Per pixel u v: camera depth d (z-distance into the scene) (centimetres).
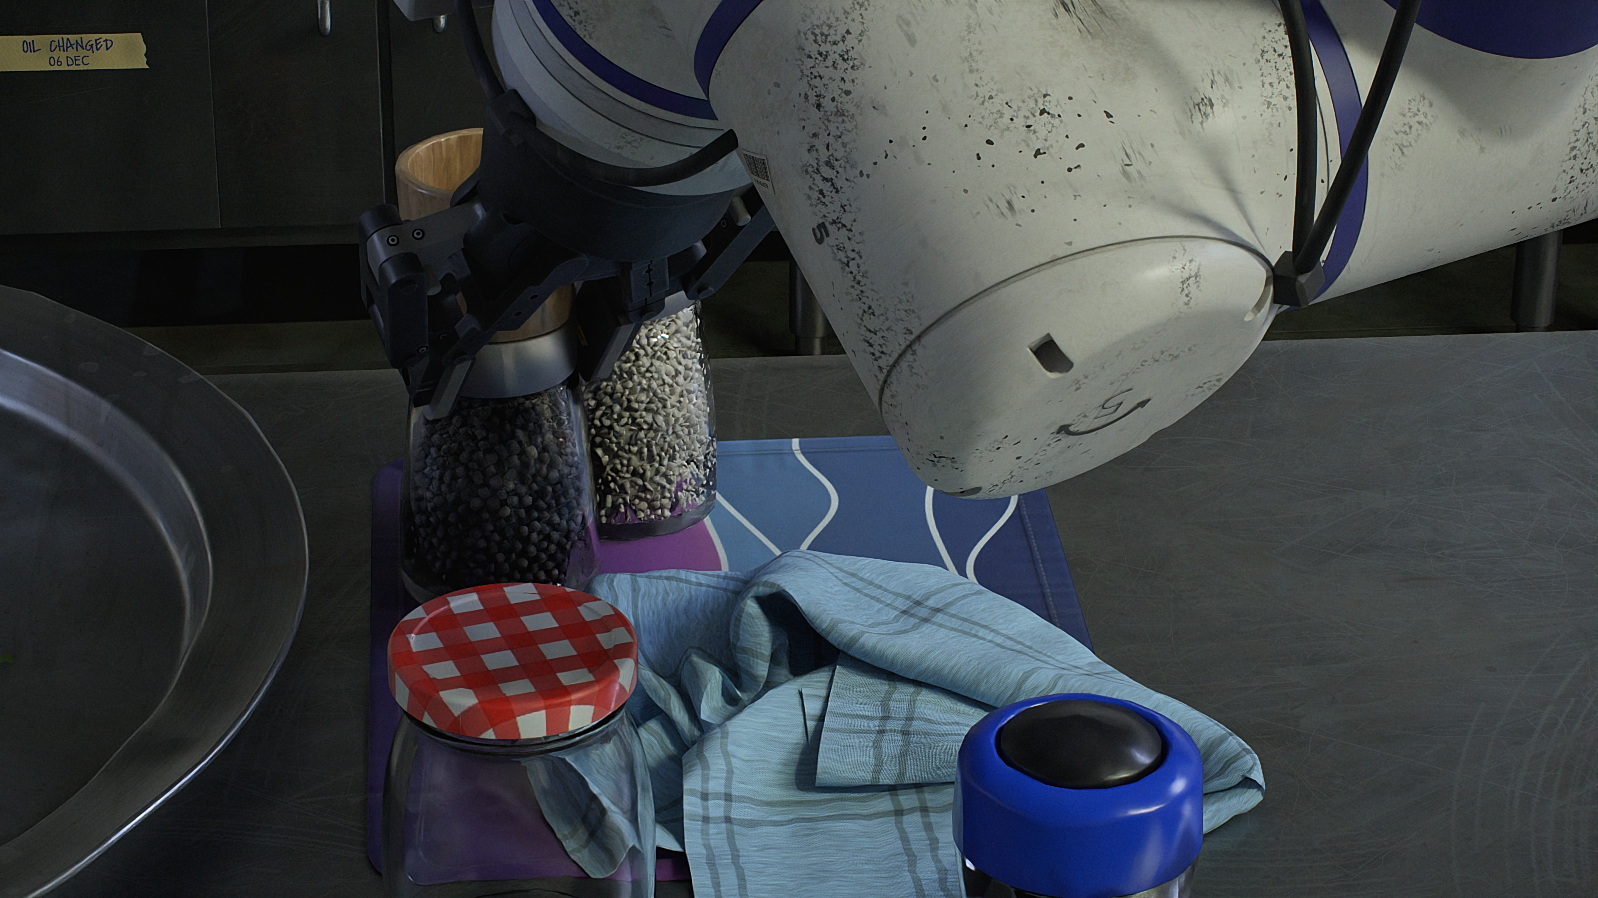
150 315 359.9
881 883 115.7
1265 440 140.9
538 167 113.2
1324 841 118.1
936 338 94.9
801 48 97.2
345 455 139.5
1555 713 124.6
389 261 116.2
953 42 96.0
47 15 323.9
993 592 127.9
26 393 141.3
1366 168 100.1
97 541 133.5
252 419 135.9
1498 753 122.5
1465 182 102.3
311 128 330.2
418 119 330.7
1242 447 140.4
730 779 118.2
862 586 126.3
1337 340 148.1
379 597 130.4
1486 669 127.0
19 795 119.4
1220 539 134.5
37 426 140.7
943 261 94.8
